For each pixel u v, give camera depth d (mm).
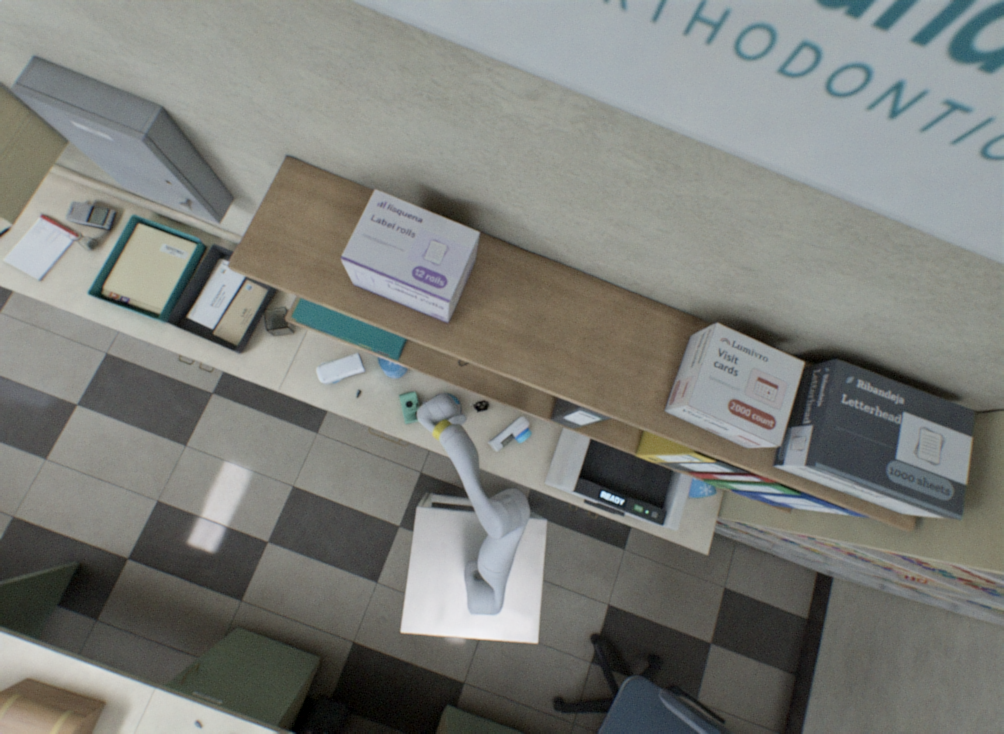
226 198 1333
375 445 2543
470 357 979
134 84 977
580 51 529
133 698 1593
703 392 908
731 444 999
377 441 2548
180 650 2278
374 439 2548
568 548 2541
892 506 973
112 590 2297
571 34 514
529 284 1022
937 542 979
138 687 1600
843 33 421
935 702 1885
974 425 995
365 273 884
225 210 1348
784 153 558
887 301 772
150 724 1584
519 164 779
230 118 968
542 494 2581
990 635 1796
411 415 1662
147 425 2451
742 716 2468
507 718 2360
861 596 2348
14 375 2434
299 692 1945
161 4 726
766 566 2626
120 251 1678
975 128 456
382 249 867
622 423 1356
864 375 926
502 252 1030
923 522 1021
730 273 854
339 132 877
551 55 546
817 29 426
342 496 2479
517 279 1021
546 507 2570
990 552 883
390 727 2303
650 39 488
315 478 2483
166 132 1052
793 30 433
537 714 2376
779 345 1039
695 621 2534
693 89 523
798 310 887
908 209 569
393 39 631
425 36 608
